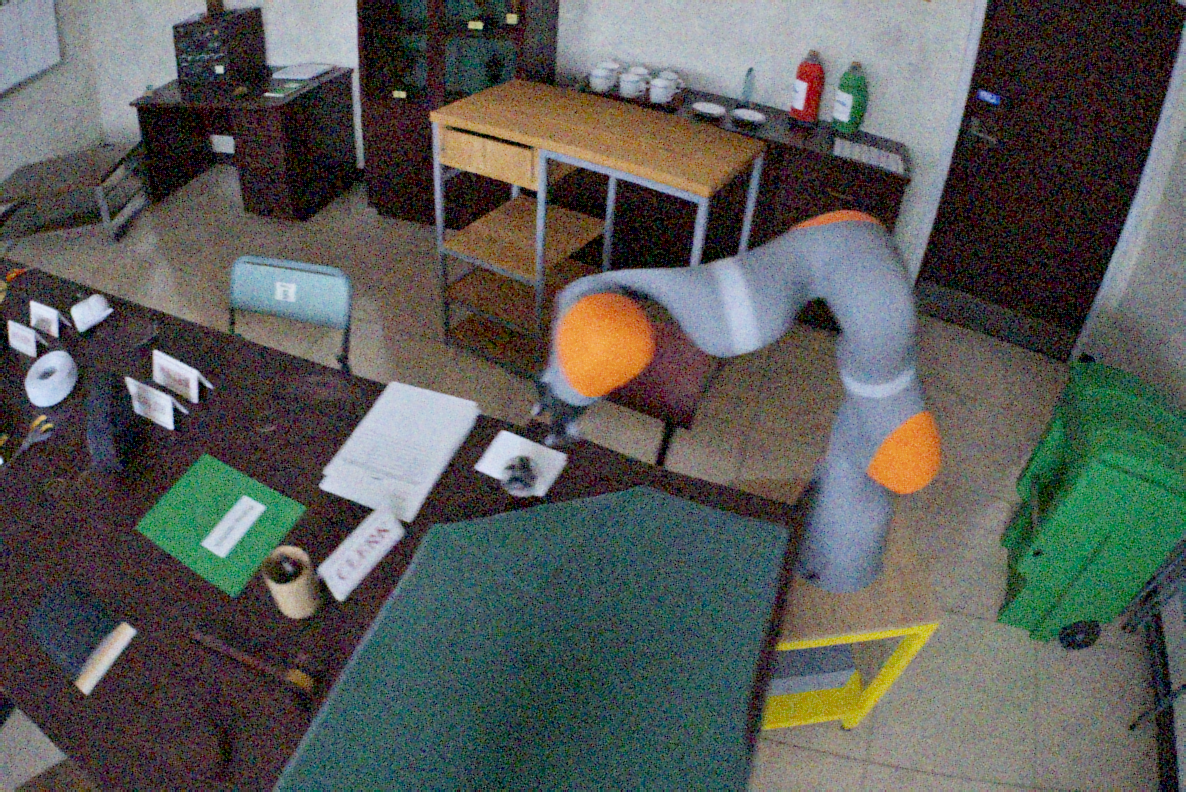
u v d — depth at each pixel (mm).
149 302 3095
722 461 2566
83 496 1270
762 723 1083
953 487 2524
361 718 1021
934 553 2282
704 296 976
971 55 2541
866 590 1460
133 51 3960
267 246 3509
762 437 2671
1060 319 3115
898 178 2600
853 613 1415
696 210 3028
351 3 3352
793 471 2548
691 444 2620
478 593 1226
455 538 1306
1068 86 2427
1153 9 1995
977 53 2535
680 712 1078
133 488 1308
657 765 1005
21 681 916
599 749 1022
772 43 2876
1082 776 1588
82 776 1060
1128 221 2643
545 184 2265
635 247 3242
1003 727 1759
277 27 3563
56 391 1457
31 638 989
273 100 3179
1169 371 2284
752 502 1426
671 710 1080
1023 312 3185
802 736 1781
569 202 3209
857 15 2650
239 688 1023
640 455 2563
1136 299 2702
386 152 3440
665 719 1067
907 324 938
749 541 1350
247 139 3333
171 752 894
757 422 2731
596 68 3231
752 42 2906
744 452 2606
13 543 1139
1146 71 2188
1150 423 1597
